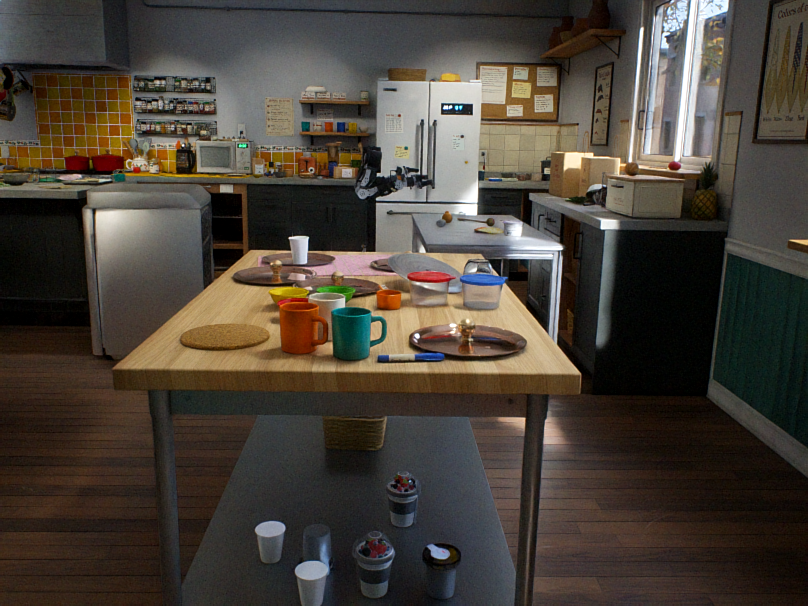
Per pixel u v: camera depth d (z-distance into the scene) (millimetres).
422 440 2609
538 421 1493
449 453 2506
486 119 7135
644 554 2374
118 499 2656
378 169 4473
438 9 6921
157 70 6970
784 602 2140
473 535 1991
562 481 2871
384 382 1413
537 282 5254
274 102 7060
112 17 6490
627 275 3723
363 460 2438
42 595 2099
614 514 2625
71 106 7010
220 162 6848
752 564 2331
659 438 3310
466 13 6907
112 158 6806
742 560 2352
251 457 2442
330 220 6653
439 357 1476
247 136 7126
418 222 4865
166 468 1494
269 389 1409
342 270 2434
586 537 2469
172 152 7129
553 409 3640
